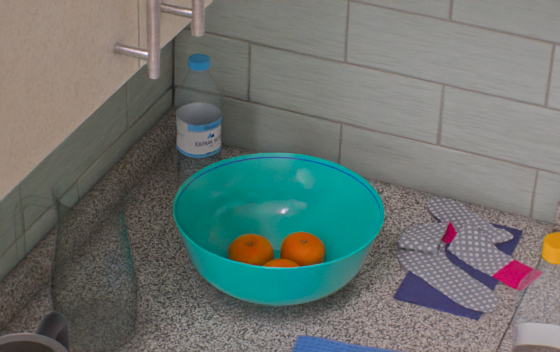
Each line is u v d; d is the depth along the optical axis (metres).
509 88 2.168
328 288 1.986
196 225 2.110
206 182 2.126
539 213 2.250
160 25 1.470
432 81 2.213
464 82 2.191
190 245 1.983
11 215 1.989
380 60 2.227
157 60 1.374
